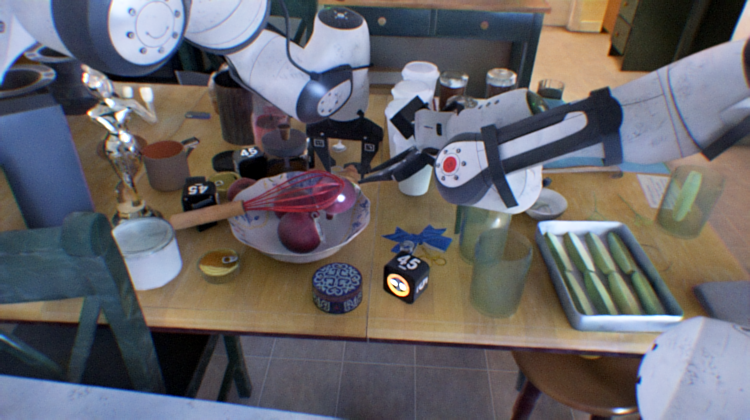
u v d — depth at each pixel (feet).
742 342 1.161
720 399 1.110
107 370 3.600
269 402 5.147
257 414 2.394
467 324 2.714
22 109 2.954
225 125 4.050
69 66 4.262
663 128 2.005
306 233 2.915
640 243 3.266
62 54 4.546
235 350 4.652
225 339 4.567
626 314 2.739
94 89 2.721
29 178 2.955
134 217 3.161
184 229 3.259
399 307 2.782
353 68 2.600
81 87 4.381
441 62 9.032
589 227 3.257
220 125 4.365
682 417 1.152
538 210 3.484
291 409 5.093
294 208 3.096
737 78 1.847
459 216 3.185
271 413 2.399
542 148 2.158
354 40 2.592
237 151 3.642
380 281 2.935
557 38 14.178
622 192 3.718
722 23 10.927
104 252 2.127
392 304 2.798
